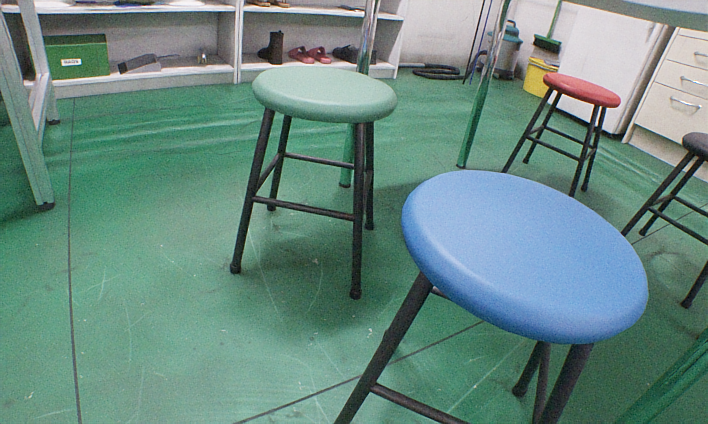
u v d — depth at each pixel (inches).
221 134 64.50
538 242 17.21
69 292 33.20
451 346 34.71
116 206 44.81
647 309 41.90
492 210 18.99
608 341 37.07
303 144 64.97
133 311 32.87
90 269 35.98
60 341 28.95
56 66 68.44
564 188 65.82
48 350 28.07
